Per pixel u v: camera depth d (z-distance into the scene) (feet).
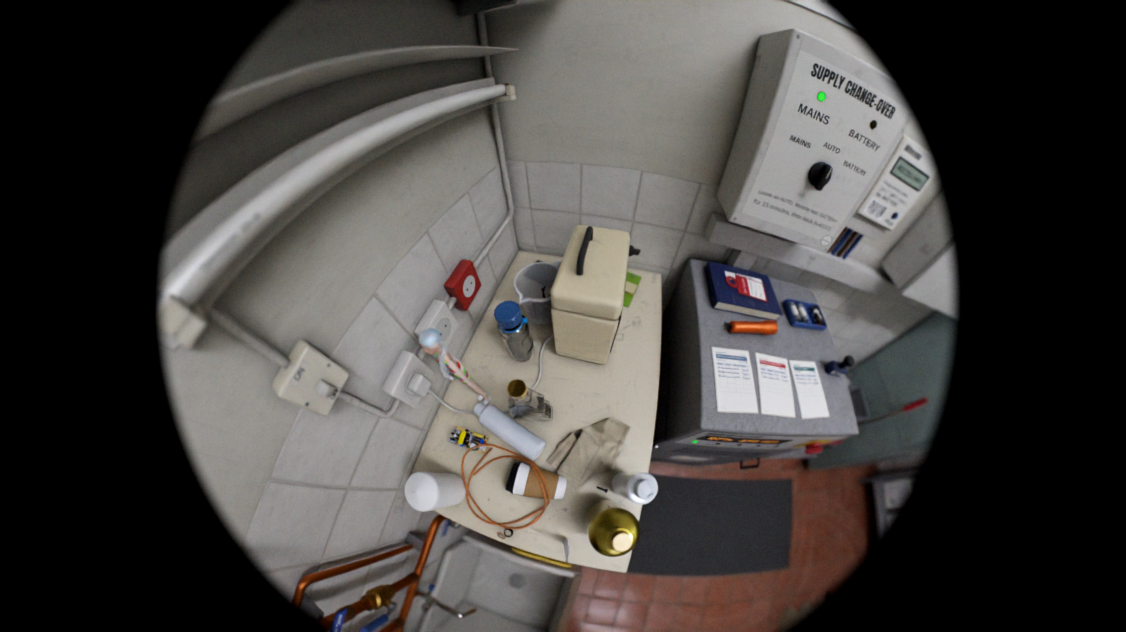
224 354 0.340
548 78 1.310
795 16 0.473
